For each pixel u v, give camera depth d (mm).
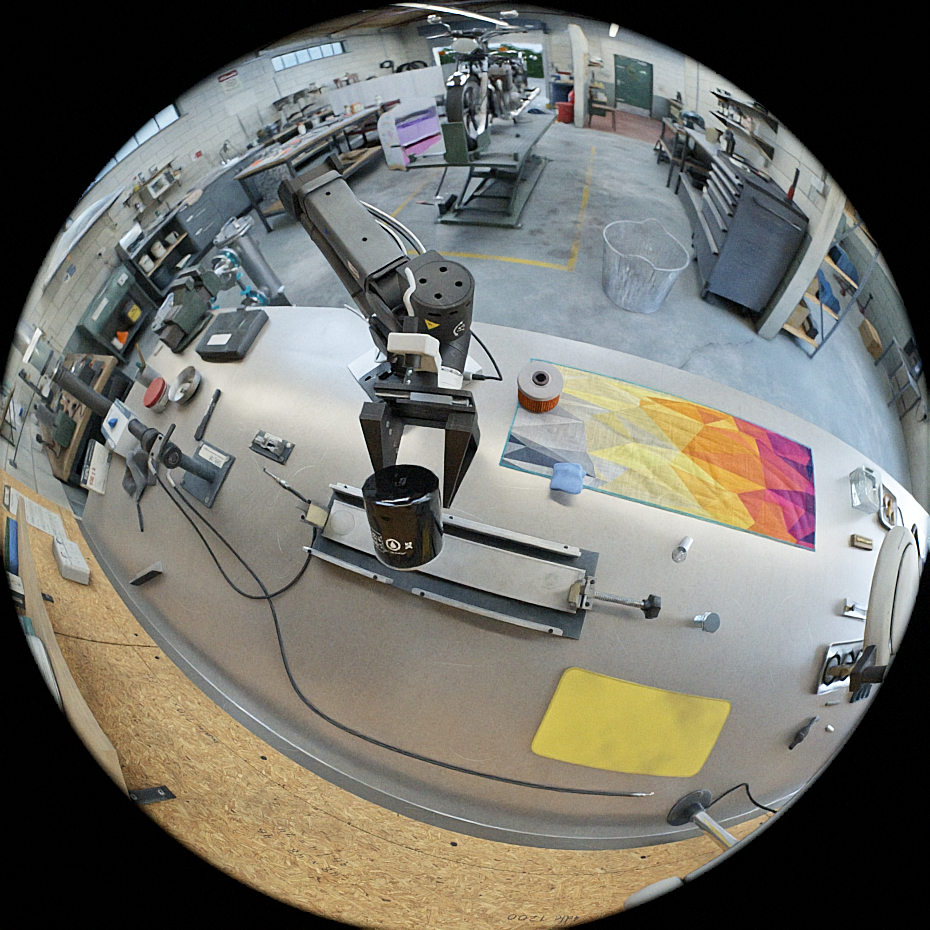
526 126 1898
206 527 561
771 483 456
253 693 437
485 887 160
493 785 357
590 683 398
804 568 391
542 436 541
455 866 203
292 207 340
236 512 563
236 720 382
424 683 429
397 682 432
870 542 339
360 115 2215
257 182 2868
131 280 2036
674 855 163
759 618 384
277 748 368
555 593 436
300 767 332
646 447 512
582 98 2742
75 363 1162
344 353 664
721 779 280
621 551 462
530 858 230
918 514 279
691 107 1744
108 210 1307
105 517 621
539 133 1784
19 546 125
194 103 1167
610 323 1716
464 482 531
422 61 3991
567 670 410
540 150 2851
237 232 1383
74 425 839
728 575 421
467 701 413
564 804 328
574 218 2152
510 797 345
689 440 506
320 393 633
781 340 1566
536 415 556
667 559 447
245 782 235
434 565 470
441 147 1760
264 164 1866
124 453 652
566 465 491
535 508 502
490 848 253
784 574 398
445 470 331
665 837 240
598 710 381
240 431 631
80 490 910
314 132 2074
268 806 212
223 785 203
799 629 354
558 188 2381
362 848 202
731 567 424
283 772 301
